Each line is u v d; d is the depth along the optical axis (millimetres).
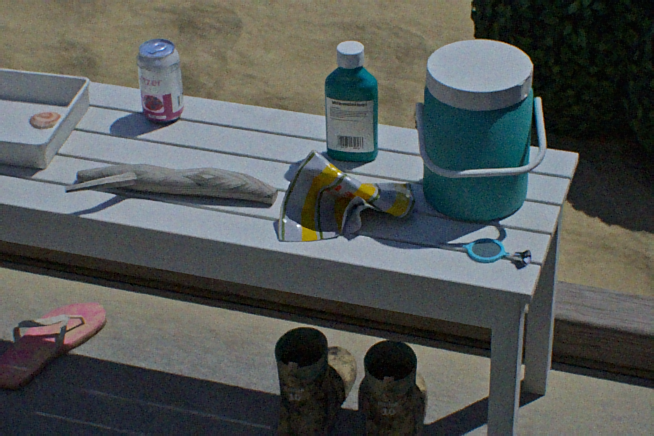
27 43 3508
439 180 2096
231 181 2153
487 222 2115
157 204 2170
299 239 2088
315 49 3449
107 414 2471
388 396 2226
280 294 2666
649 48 2818
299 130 2323
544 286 2350
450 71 2034
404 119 3192
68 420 2462
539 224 2105
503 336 2050
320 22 3554
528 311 2389
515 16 2934
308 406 2319
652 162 3034
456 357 2562
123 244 2184
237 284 2685
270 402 2484
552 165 2225
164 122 2344
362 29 3520
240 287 2687
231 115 2364
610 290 2557
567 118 3011
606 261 2772
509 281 2002
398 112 3216
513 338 2047
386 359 2333
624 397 2471
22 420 2465
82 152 2288
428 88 2056
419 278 2022
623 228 2854
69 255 2774
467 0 3624
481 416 2444
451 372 2532
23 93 2411
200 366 2562
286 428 2347
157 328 2648
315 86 3314
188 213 2150
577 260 2777
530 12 2905
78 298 2723
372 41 3472
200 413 2467
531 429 2416
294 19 3569
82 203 2177
